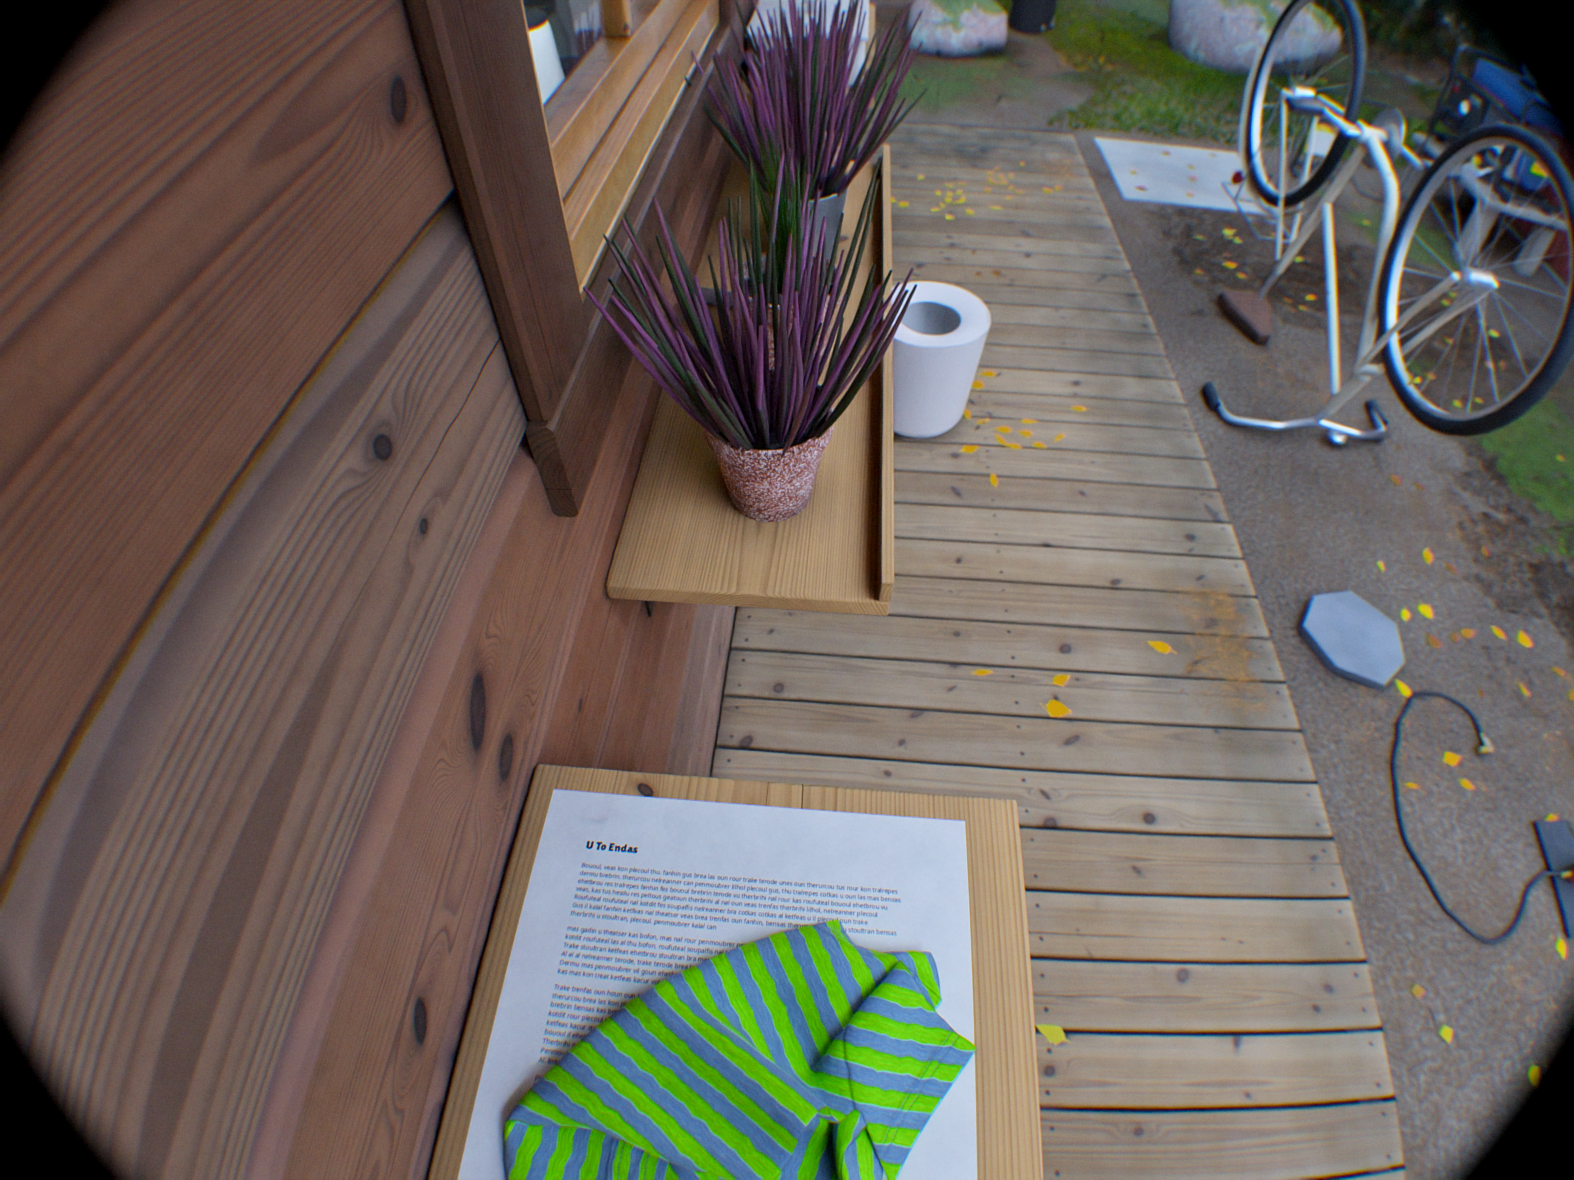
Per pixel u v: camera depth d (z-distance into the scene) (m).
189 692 0.243
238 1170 0.255
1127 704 1.624
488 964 0.484
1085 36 4.456
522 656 0.541
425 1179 0.411
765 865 0.526
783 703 1.628
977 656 1.700
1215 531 1.930
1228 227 2.956
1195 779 1.532
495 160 0.403
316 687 0.315
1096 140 3.457
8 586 0.174
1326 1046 1.197
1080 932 1.337
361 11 0.295
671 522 0.779
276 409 0.279
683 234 0.975
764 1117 0.396
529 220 0.457
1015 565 1.862
